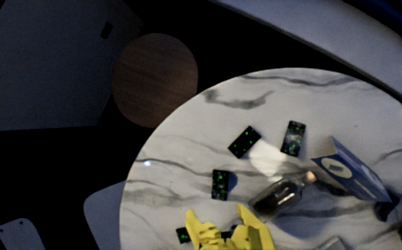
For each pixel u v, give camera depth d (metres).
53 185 1.306
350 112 0.280
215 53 1.058
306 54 0.626
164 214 0.343
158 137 0.341
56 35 0.650
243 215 0.218
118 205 0.683
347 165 0.234
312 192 0.294
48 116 0.790
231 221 0.319
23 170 1.370
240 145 0.308
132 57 0.659
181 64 0.626
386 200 0.225
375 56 0.432
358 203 0.280
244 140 0.306
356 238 0.281
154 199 0.345
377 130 0.273
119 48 0.982
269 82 0.303
